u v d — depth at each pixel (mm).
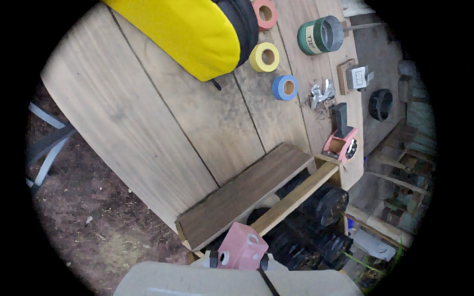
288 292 127
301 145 520
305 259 336
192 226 349
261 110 417
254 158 453
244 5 134
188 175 382
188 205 405
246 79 375
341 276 141
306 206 340
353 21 1571
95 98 263
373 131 2389
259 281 142
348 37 482
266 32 361
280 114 447
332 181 376
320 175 326
